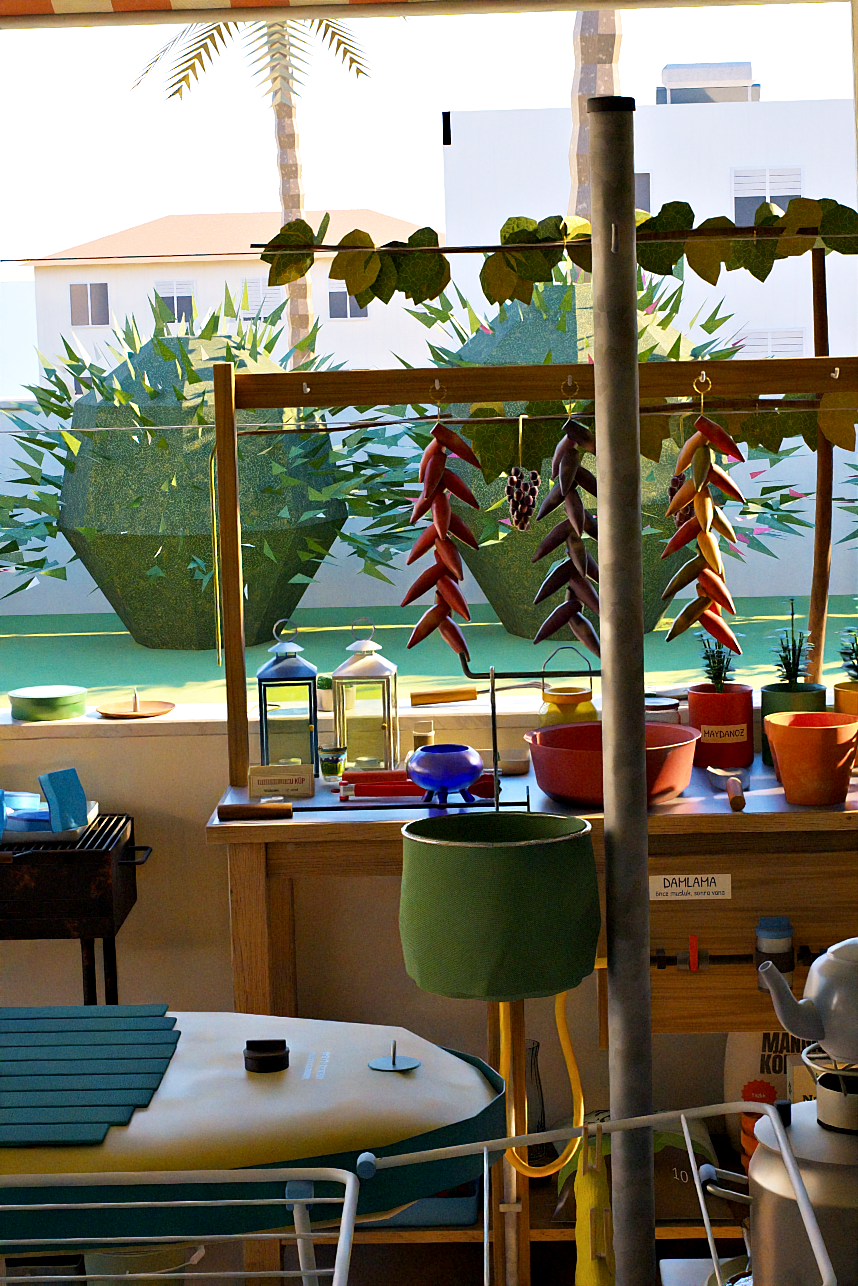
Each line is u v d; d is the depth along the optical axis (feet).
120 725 16.747
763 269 16.517
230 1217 9.427
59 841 15.773
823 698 16.102
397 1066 10.235
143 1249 9.400
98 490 41.451
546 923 8.400
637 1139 8.629
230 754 16.009
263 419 41.337
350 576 46.692
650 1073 8.637
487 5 17.391
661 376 15.759
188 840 16.842
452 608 15.859
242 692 15.957
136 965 16.959
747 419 16.533
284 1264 16.389
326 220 16.491
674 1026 15.071
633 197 8.274
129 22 17.497
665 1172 15.474
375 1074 10.163
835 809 14.891
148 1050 10.515
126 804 16.825
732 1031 15.064
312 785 15.661
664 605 42.682
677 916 14.988
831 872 14.926
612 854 8.524
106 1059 10.432
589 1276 7.240
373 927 16.875
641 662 8.456
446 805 15.082
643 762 8.498
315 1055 10.432
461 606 15.721
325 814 15.159
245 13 17.449
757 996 15.032
